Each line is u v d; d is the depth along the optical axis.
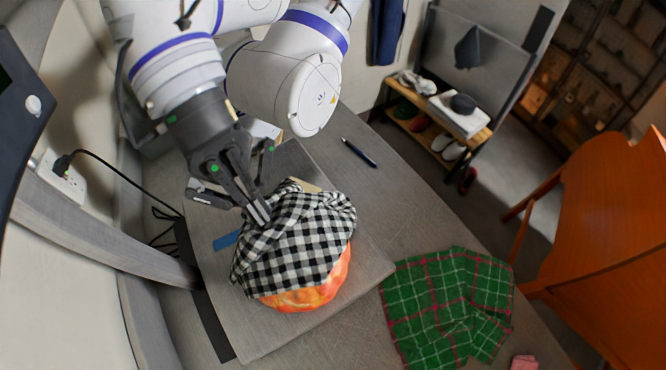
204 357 0.305
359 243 0.381
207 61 0.161
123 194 0.399
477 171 1.533
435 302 0.364
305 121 0.361
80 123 0.304
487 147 1.803
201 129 0.178
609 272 0.289
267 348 0.280
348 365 0.321
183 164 0.556
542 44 0.788
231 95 0.358
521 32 0.857
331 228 0.299
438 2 1.197
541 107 1.647
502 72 1.113
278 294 0.255
